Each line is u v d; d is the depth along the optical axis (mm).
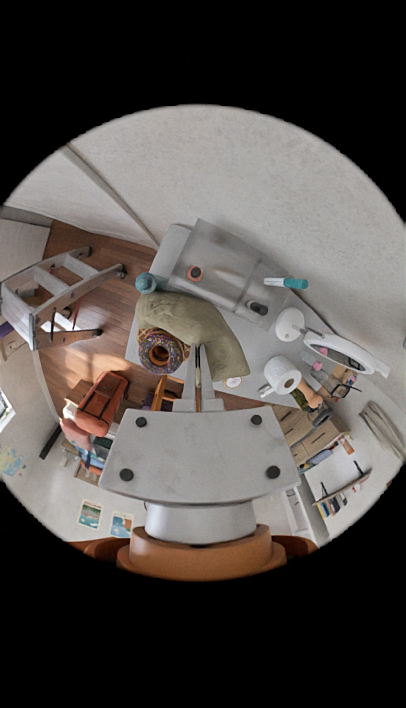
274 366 434
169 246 307
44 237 605
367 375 622
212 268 339
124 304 1065
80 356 1247
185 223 289
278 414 1360
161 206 221
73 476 1150
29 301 725
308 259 181
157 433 58
